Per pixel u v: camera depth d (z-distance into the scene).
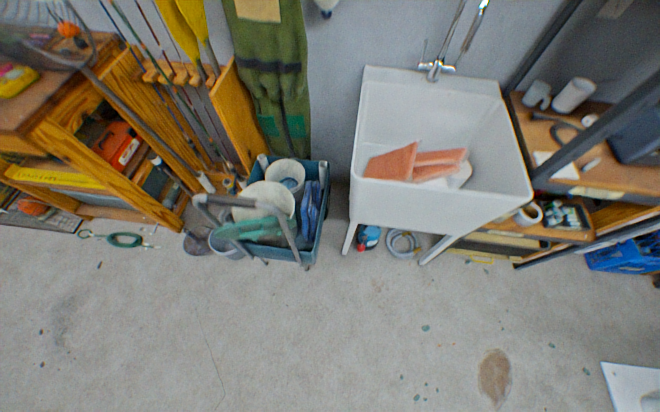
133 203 1.138
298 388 1.152
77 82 0.831
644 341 1.282
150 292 1.336
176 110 1.259
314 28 0.848
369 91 0.920
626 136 0.713
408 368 1.203
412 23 0.794
